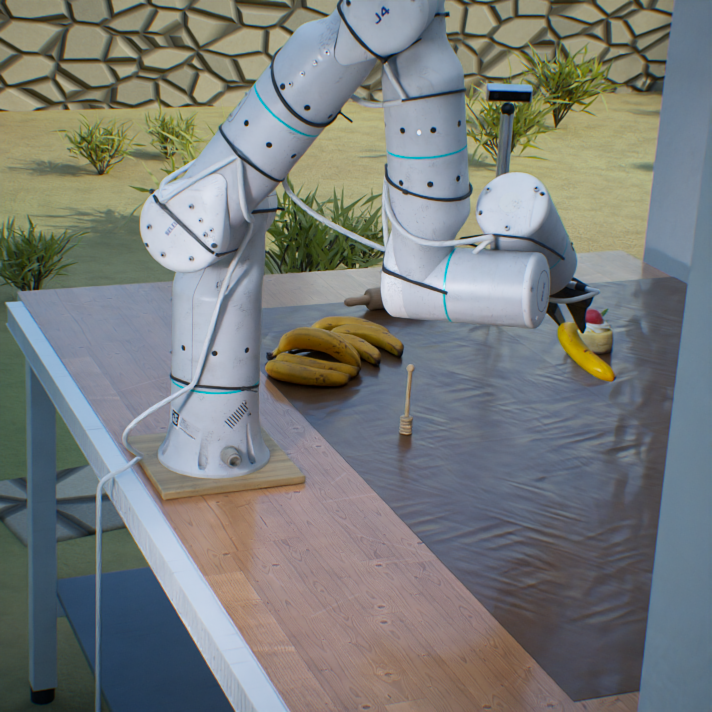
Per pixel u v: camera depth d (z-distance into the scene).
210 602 1.961
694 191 3.556
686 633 0.256
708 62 3.474
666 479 0.257
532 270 2.086
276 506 2.216
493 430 2.510
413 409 2.577
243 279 2.213
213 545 2.097
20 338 2.894
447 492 2.284
